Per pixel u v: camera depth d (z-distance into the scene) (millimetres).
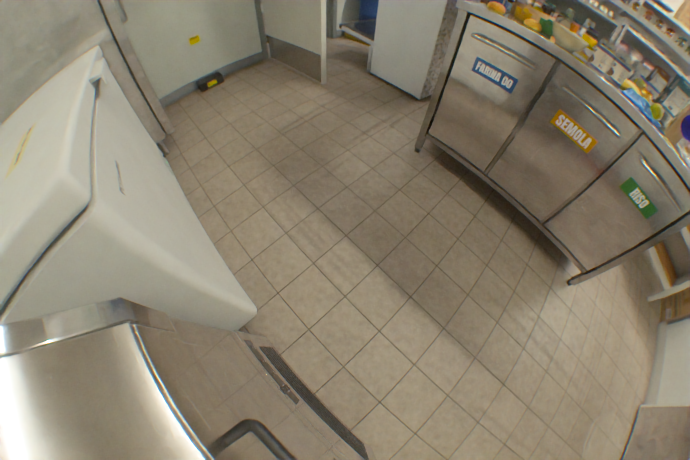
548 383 741
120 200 268
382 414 723
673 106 426
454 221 1141
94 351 125
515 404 713
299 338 853
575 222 795
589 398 664
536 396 718
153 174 611
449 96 962
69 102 215
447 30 1178
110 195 240
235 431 170
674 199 346
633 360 711
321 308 915
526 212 1010
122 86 782
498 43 634
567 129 630
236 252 1010
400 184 1236
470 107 919
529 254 1066
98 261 225
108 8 459
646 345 738
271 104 1567
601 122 479
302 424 369
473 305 935
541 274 1011
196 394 190
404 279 987
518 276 1004
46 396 66
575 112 567
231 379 296
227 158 1289
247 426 174
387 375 797
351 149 1348
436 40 1201
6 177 133
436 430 686
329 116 1502
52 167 136
